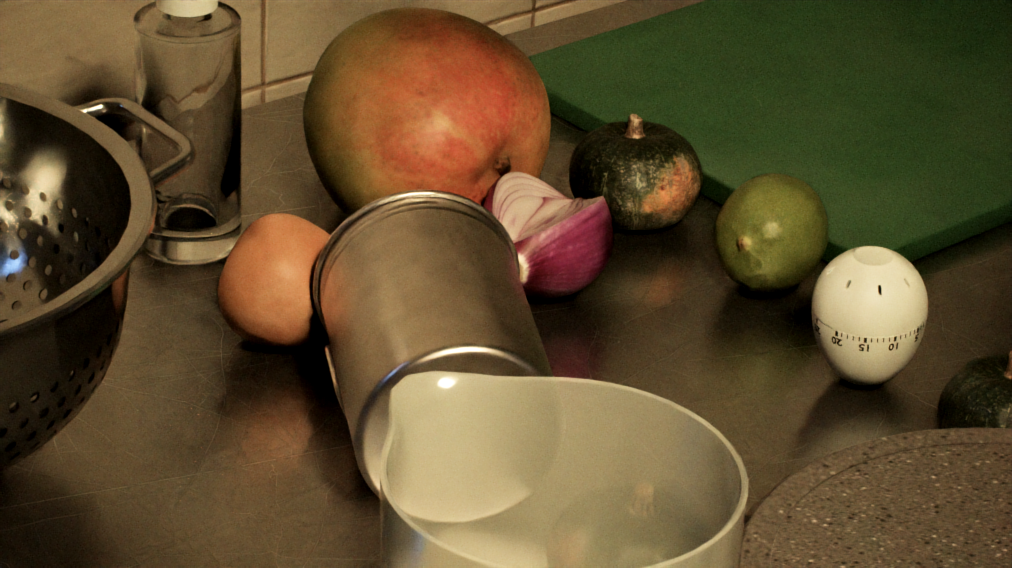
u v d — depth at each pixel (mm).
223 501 1336
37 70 1684
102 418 1395
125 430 1386
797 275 1507
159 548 1301
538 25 1824
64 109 1374
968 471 1295
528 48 1792
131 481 1348
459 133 1492
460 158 1495
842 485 1280
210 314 1487
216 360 1447
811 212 1502
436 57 1505
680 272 1548
